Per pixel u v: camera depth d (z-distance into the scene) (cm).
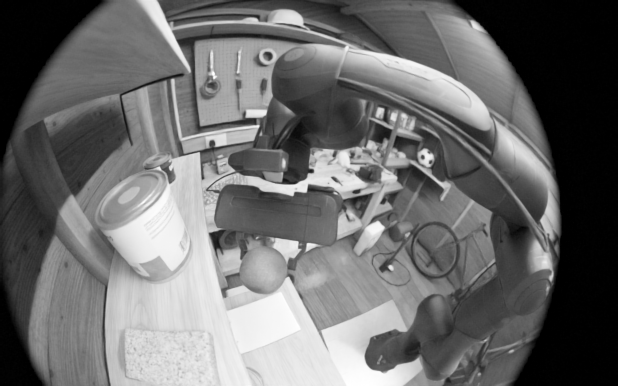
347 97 13.2
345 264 168.2
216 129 110.3
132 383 9.3
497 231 11.6
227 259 137.8
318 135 22.5
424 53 60.6
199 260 23.2
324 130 20.2
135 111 40.5
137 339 11.8
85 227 14.8
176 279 20.7
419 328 30.4
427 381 71.3
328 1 46.1
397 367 44.2
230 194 27.2
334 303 139.1
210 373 11.3
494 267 80.1
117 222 12.2
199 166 42.9
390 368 39.6
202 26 41.2
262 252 23.2
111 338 12.3
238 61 74.1
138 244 14.4
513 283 5.4
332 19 64.0
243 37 63.0
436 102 7.5
